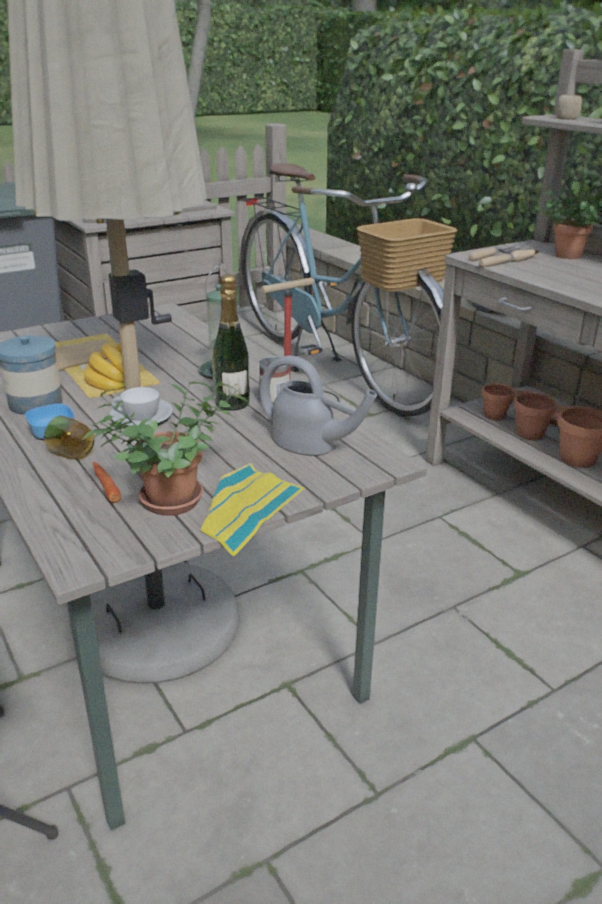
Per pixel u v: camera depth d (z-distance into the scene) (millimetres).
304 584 2438
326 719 1962
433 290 3080
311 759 1854
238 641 2208
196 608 2223
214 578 2360
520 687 2066
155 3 1457
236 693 2035
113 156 1477
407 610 2335
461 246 4186
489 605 2360
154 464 1378
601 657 2169
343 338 4385
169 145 1538
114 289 1751
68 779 1796
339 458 1651
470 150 3944
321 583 2444
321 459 1650
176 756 1857
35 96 1450
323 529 2708
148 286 3527
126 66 1431
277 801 1752
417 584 2445
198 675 2090
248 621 2283
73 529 1429
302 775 1814
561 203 3560
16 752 1861
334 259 4221
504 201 3860
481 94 3859
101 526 1415
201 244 3584
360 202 3167
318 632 2245
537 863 1629
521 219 3796
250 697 2024
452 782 1802
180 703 2003
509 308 2550
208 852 1642
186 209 3539
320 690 2048
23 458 1634
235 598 2374
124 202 1507
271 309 4784
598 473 2580
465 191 4050
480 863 1628
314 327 3825
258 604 2351
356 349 3658
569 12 3619
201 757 1855
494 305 2604
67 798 1752
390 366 4028
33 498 1496
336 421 1619
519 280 2475
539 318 2453
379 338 4075
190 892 1565
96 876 1592
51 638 2209
